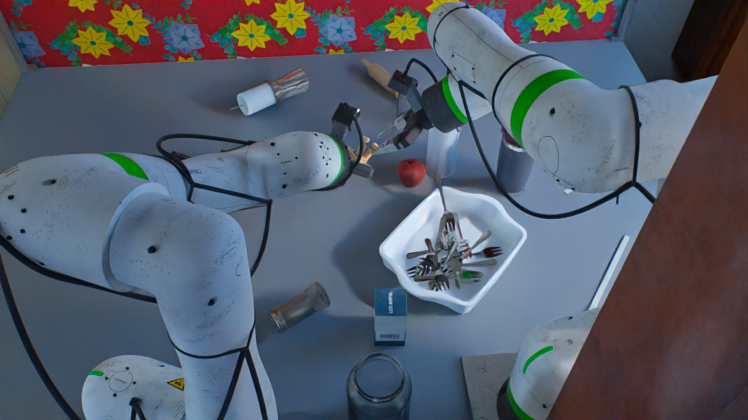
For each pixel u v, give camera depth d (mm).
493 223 1484
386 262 1386
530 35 1959
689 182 348
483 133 1711
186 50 1881
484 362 1259
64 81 1843
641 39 3278
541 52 1949
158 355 1278
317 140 1084
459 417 1198
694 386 357
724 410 310
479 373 1244
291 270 1415
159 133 1703
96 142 1679
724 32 2243
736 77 303
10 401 1216
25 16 1755
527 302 1364
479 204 1491
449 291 1369
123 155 813
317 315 1340
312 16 1837
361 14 1847
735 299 315
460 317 1339
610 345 465
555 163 791
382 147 1337
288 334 1310
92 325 1322
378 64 1843
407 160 1549
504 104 895
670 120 772
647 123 766
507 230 1452
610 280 1402
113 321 1329
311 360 1272
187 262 635
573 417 553
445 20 1102
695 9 2959
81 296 1368
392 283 1394
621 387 452
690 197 348
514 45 982
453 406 1212
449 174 1598
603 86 1843
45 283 1390
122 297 1367
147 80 1849
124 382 957
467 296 1361
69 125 1721
